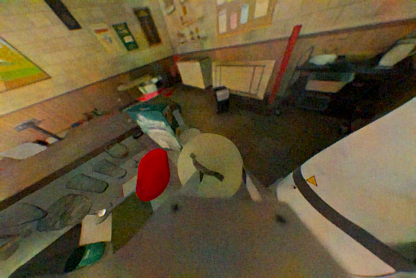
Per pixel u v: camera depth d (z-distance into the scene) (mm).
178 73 4186
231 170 183
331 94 1184
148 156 388
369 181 112
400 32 973
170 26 3322
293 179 199
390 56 869
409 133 96
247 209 68
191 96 3315
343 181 129
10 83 2255
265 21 1608
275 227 55
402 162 97
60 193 482
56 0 1989
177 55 3773
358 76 1282
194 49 3129
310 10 1263
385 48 1065
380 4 970
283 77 1866
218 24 2162
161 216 65
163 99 737
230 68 2529
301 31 1411
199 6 2248
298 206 180
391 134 105
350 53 1120
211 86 3454
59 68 2560
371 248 122
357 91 1121
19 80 2303
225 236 51
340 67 1060
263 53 1877
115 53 3041
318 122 1557
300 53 1534
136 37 3159
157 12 3189
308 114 1712
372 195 111
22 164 517
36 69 2369
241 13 1769
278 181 416
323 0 1165
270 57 1835
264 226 56
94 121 3074
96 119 3155
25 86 2388
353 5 1061
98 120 3059
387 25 992
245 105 2295
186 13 2597
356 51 1102
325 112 1344
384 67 897
